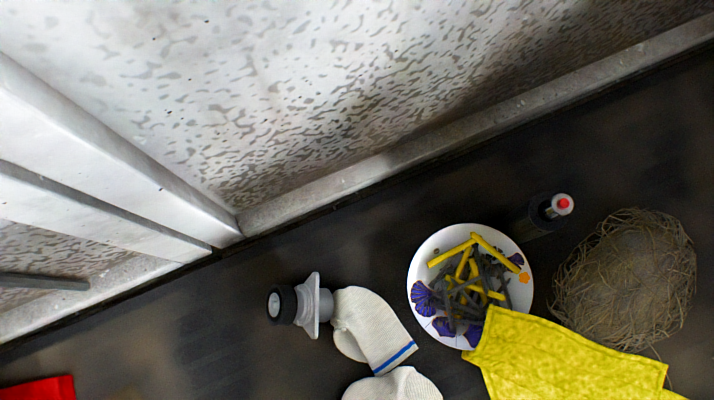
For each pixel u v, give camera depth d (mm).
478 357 851
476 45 619
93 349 891
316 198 888
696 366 885
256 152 648
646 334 874
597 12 683
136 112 442
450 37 566
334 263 913
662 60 986
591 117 952
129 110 435
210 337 895
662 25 876
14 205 431
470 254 900
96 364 888
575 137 945
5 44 309
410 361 887
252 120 555
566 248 917
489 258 885
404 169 932
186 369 886
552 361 860
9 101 305
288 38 433
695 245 917
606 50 878
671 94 959
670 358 887
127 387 882
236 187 742
